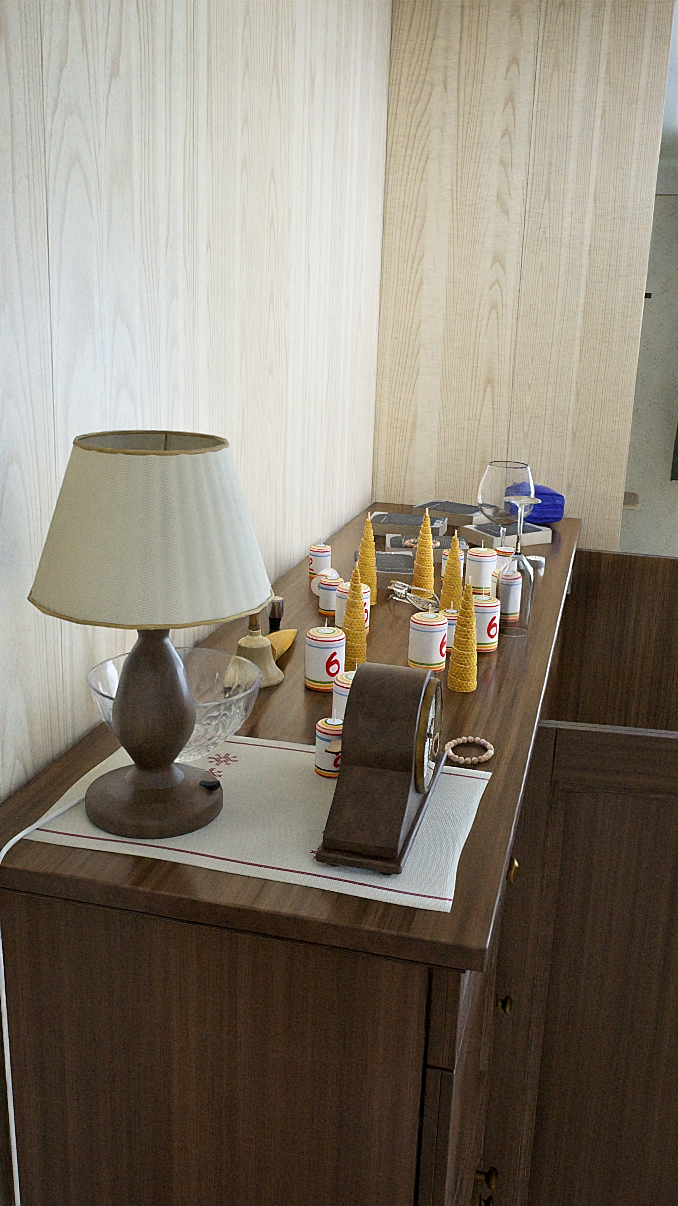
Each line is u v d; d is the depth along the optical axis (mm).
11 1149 1090
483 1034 1569
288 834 1089
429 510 2572
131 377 1361
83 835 1072
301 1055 1073
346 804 1044
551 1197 1740
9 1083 1069
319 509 2309
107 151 1242
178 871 1015
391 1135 1070
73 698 1293
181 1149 1140
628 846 1568
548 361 2607
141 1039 1117
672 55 3433
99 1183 1180
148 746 1073
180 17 1397
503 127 2504
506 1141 1712
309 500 2225
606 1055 1660
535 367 2618
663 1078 1655
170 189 1419
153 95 1343
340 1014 1050
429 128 2544
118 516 966
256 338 1807
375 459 2771
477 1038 1485
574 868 1589
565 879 1596
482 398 2667
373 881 1008
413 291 2645
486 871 1034
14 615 1144
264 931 963
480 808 1160
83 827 1088
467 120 2519
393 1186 1084
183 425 1539
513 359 2626
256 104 1698
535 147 2498
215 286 1606
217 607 988
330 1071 1069
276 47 1762
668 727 2633
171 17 1371
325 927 947
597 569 2583
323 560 2031
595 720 2675
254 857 1043
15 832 1075
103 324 1274
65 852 1042
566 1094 1688
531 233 2546
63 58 1130
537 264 2559
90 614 969
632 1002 1630
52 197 1135
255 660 1487
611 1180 1715
